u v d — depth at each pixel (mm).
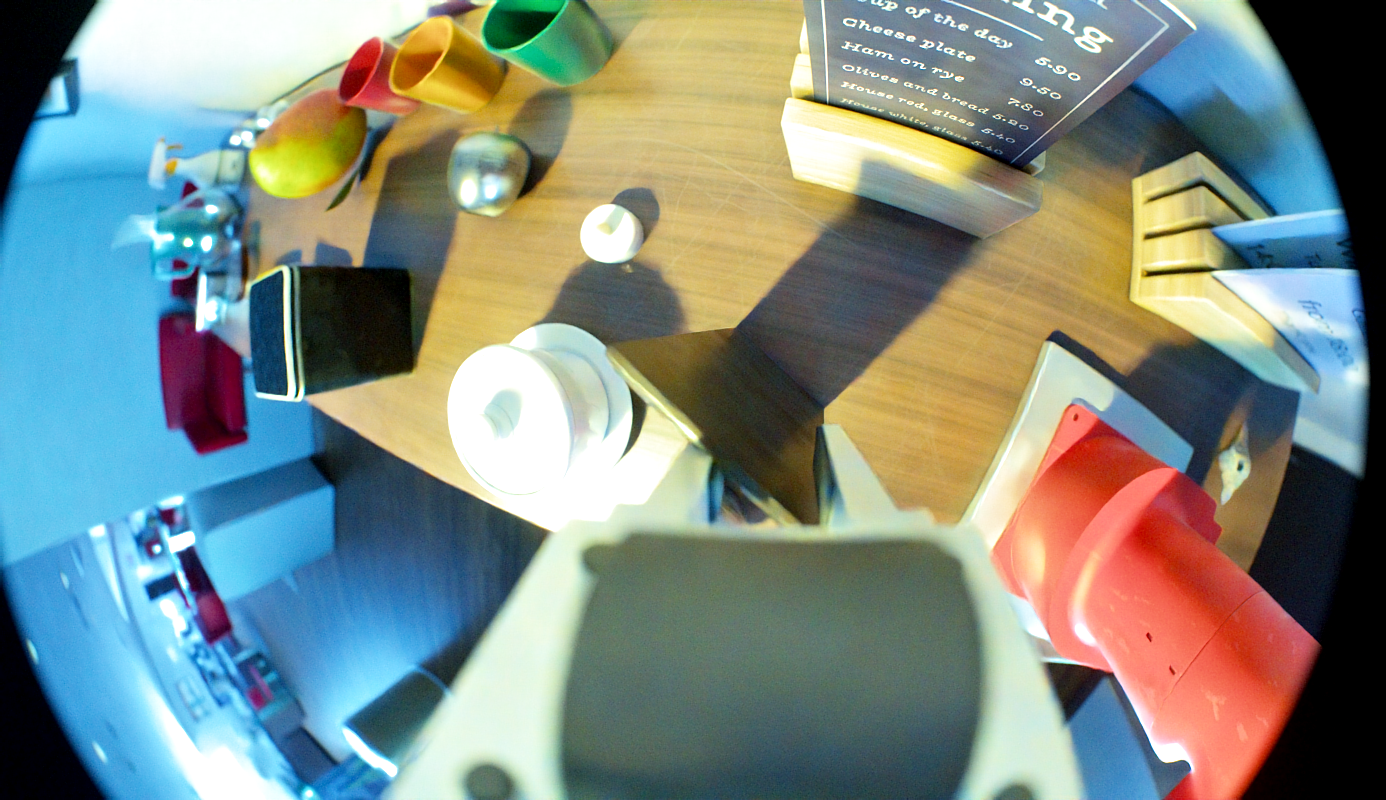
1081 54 56
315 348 264
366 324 311
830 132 165
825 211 248
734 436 125
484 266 329
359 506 1886
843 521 88
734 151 258
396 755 1465
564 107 287
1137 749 458
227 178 465
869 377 256
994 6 61
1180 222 119
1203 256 102
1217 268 97
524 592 53
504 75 298
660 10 251
